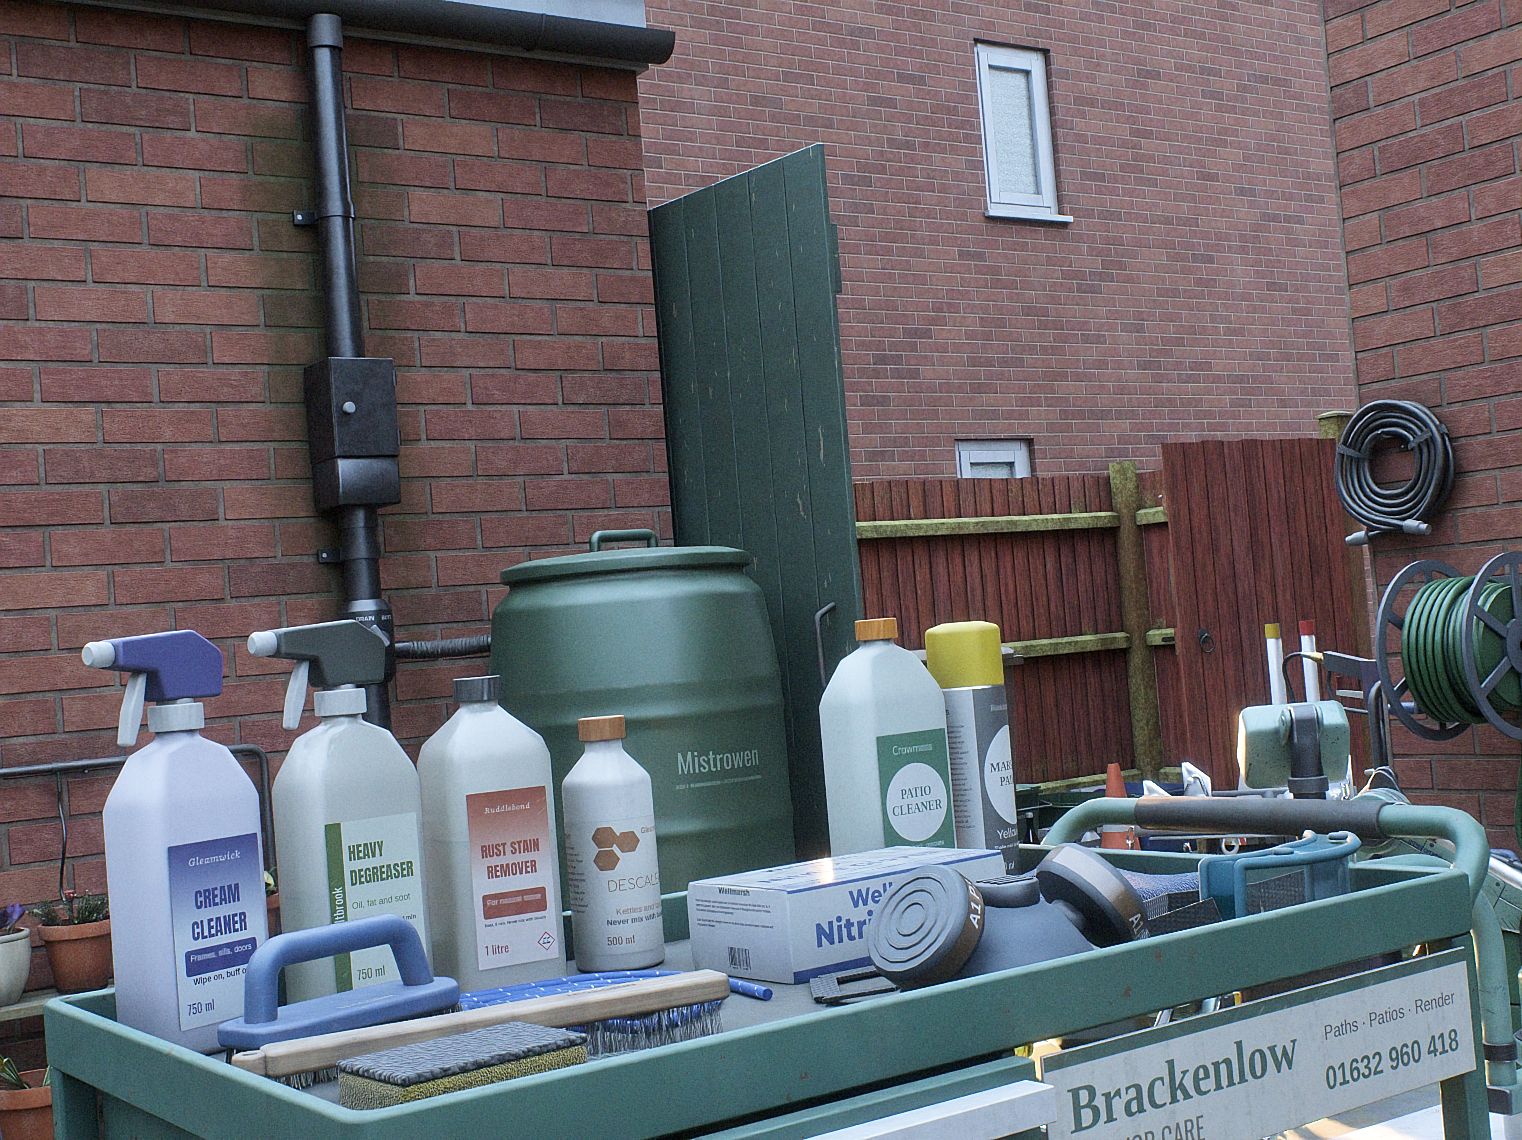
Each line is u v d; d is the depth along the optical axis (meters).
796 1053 1.022
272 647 1.324
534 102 4.106
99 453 3.525
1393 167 4.234
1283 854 1.308
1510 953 3.673
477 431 3.970
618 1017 1.139
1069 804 8.515
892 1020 1.061
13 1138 3.031
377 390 3.697
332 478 3.663
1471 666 3.689
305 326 3.773
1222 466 8.130
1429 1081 1.323
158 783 1.246
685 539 4.248
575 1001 1.127
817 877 1.393
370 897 1.335
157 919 1.233
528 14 3.963
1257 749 1.716
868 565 8.743
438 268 3.946
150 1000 1.231
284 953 1.147
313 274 3.793
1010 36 11.230
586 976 1.399
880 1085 1.199
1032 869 1.723
